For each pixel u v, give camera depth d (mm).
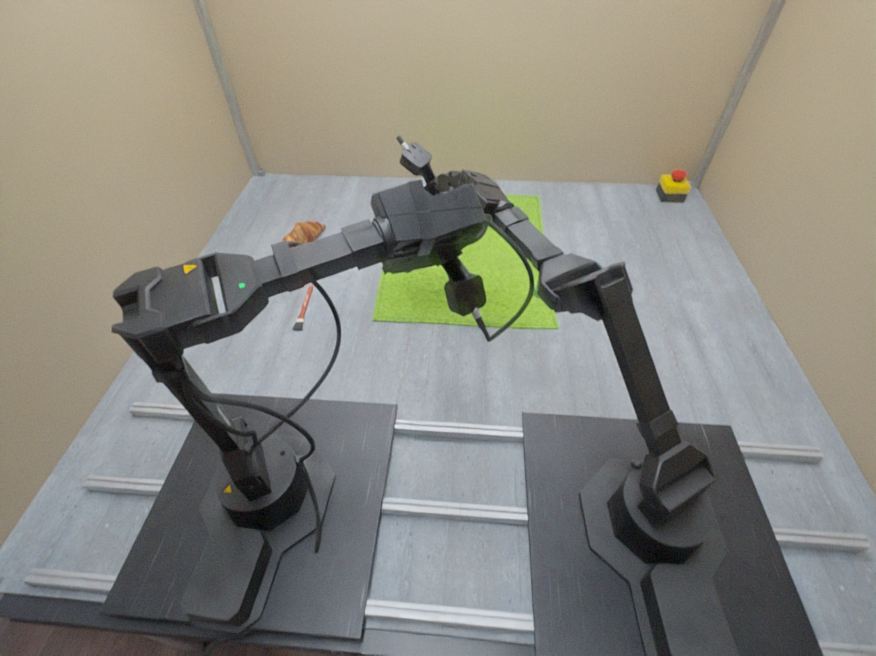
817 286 912
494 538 728
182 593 660
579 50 1176
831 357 868
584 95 1255
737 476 763
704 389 912
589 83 1232
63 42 796
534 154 1393
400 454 829
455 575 693
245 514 663
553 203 1371
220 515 725
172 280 448
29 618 667
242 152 1435
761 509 726
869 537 720
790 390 907
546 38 1162
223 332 428
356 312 1075
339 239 482
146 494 787
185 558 691
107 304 924
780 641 609
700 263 1173
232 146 1374
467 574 694
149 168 1025
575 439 814
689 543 617
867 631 637
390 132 1379
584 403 895
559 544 696
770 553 682
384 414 856
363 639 643
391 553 716
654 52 1165
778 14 1069
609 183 1442
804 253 952
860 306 811
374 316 1059
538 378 938
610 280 614
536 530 710
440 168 1453
